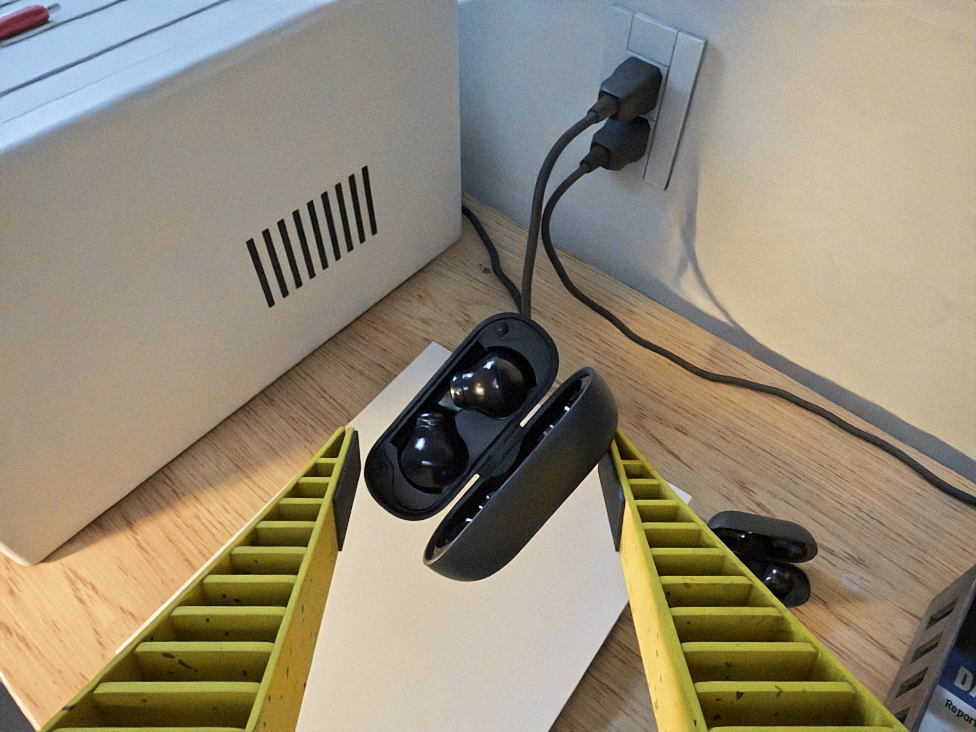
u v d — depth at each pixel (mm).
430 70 470
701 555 142
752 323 557
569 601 406
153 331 404
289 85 387
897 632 421
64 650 405
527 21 520
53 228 326
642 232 575
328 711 368
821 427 509
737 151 472
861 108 402
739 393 526
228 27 362
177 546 444
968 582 383
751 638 131
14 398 358
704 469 486
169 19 421
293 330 504
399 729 364
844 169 431
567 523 436
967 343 448
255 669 121
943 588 438
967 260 416
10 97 371
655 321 569
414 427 198
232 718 115
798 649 121
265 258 443
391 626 395
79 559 438
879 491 478
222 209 396
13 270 322
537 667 384
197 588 132
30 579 430
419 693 374
